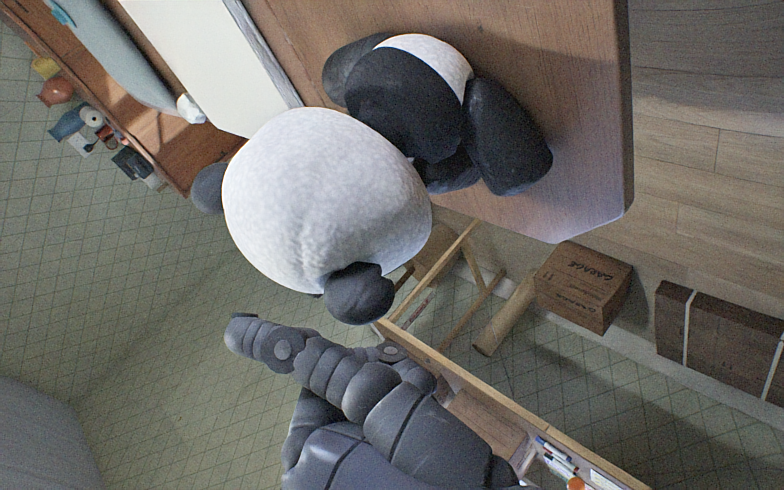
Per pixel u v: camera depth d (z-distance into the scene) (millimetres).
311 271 399
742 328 1521
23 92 2547
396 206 401
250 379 2875
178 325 3464
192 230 3507
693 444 1804
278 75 780
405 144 465
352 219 385
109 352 3394
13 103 2536
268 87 806
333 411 166
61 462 2633
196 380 3042
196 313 3473
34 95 2581
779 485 1645
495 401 1614
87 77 2348
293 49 711
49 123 2670
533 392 2180
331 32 608
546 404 2124
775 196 1175
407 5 481
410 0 473
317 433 150
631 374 2065
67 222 2917
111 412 3153
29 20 2131
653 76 1164
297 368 162
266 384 2804
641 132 1318
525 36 414
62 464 2624
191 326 3401
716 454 1754
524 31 410
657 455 1830
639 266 1771
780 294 1398
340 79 540
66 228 2925
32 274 2878
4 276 2781
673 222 1488
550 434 1473
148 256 3352
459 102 443
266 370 2872
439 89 429
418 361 1973
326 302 401
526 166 456
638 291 1893
